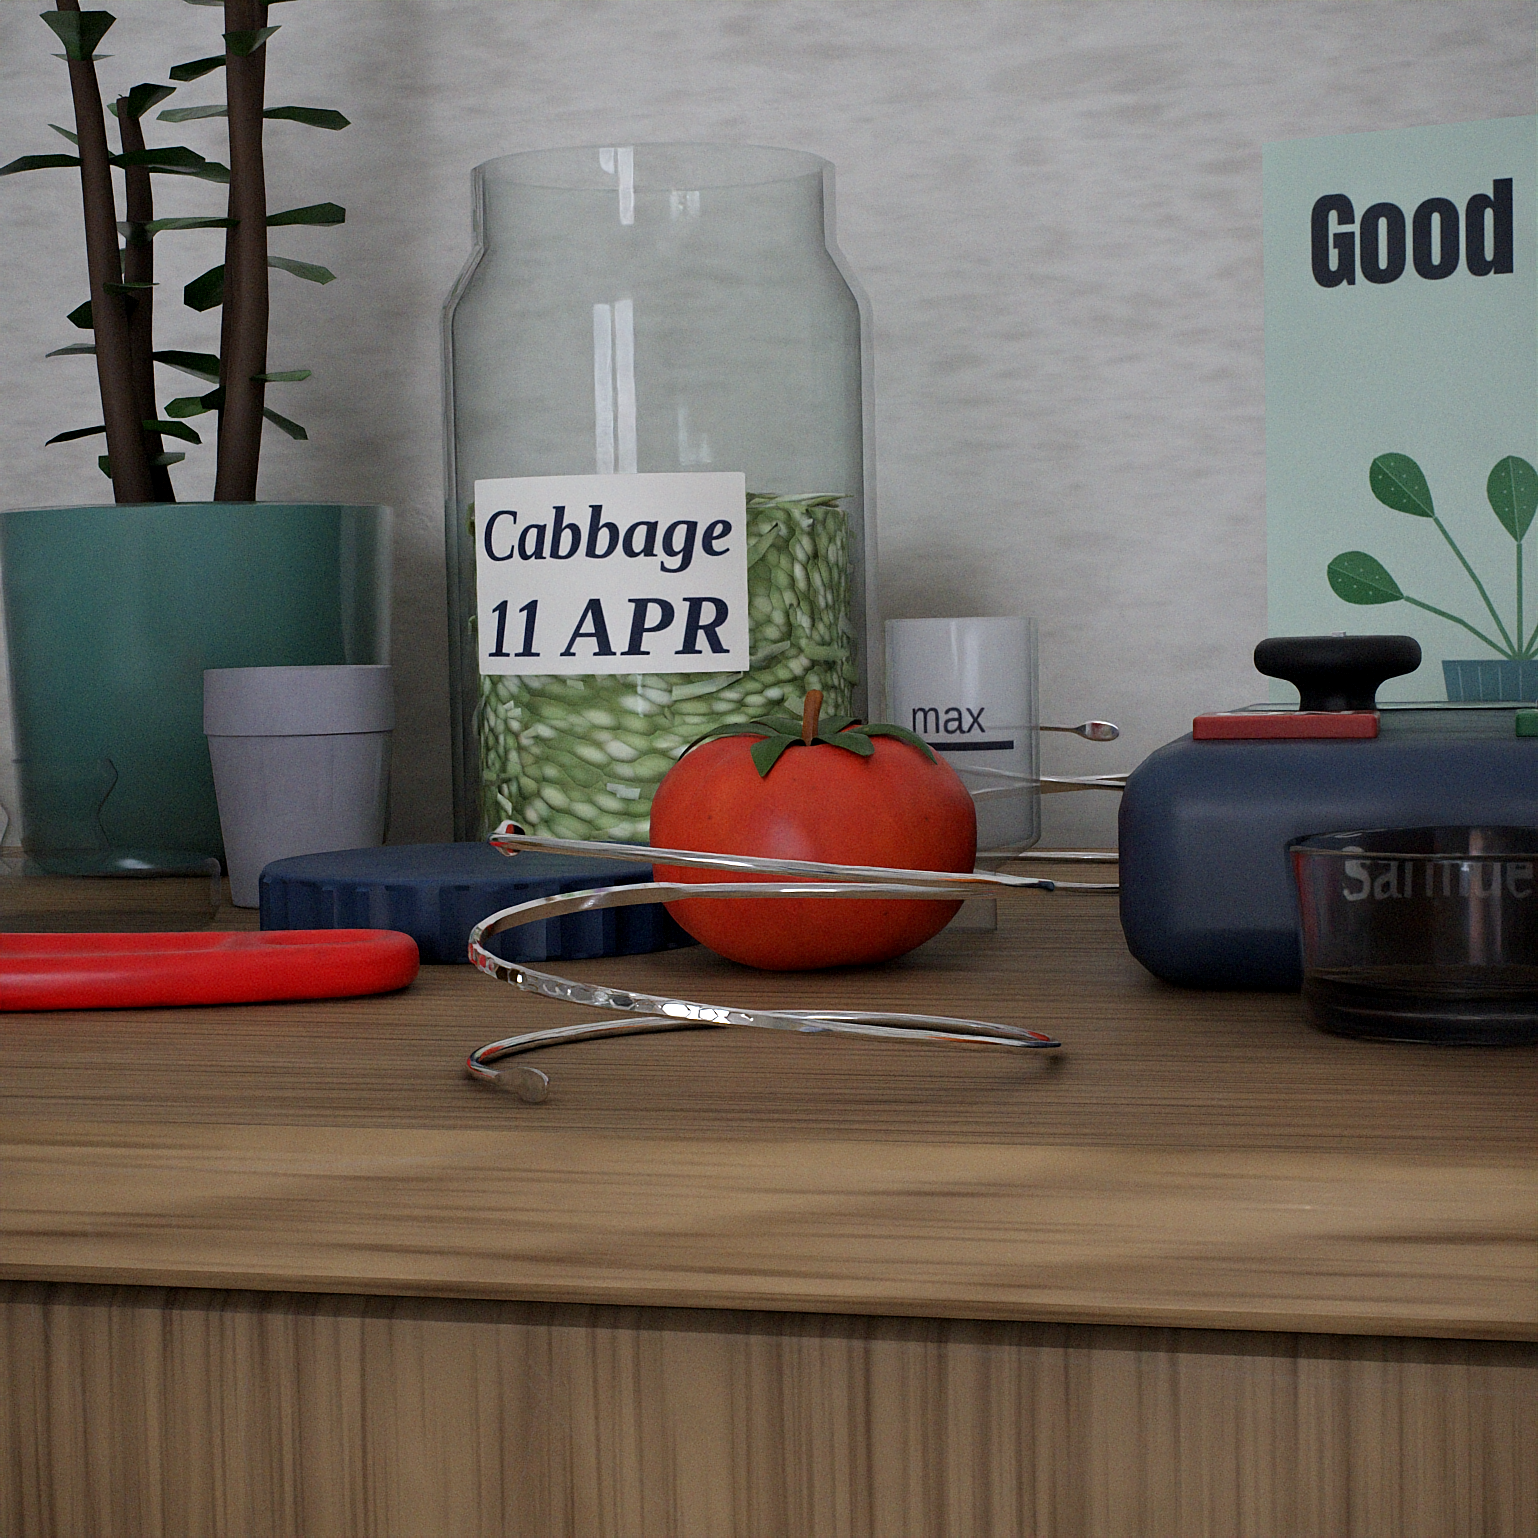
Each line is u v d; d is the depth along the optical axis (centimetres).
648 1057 46.2
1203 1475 39.0
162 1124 41.3
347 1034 49.3
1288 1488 38.7
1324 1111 40.3
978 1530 39.8
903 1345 39.8
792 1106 41.6
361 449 90.5
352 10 89.7
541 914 47.6
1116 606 85.2
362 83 89.8
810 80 86.4
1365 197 74.3
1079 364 85.0
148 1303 42.6
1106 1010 50.2
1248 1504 38.8
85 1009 53.0
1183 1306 37.7
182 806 76.9
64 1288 43.1
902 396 86.3
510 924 46.9
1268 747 51.8
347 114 89.9
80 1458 43.0
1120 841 52.6
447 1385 41.5
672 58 87.4
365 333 90.2
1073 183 84.7
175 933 55.8
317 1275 40.6
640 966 57.4
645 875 59.4
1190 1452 39.0
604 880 58.8
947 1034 41.9
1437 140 73.2
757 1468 40.5
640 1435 40.8
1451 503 73.6
